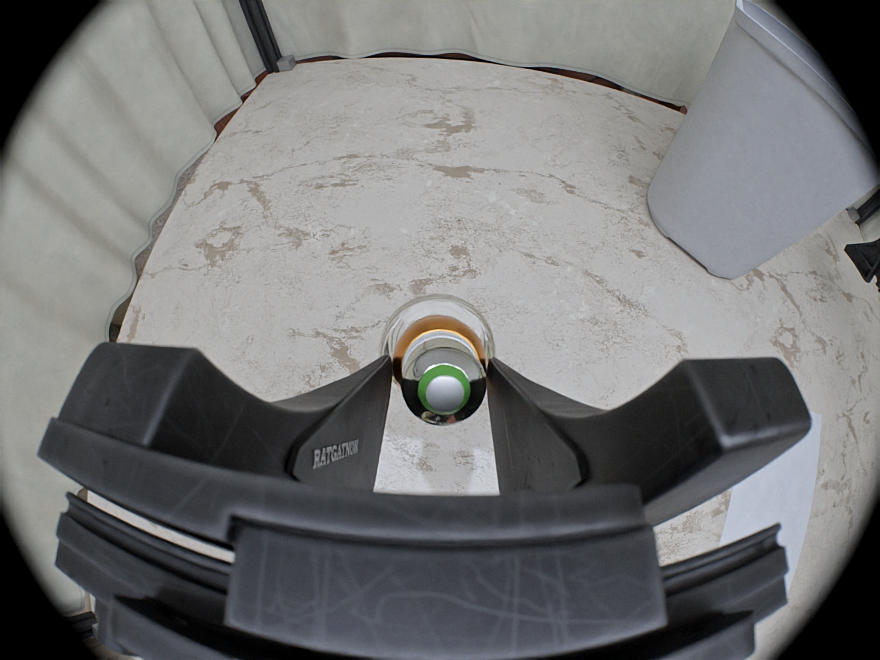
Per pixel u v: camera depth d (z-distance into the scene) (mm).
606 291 364
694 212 312
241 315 369
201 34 341
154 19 243
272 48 488
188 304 377
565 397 83
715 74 189
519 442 89
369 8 440
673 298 359
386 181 421
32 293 221
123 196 352
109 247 344
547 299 363
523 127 451
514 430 94
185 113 392
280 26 467
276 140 464
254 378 345
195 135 435
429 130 451
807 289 358
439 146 439
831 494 250
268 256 392
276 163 445
